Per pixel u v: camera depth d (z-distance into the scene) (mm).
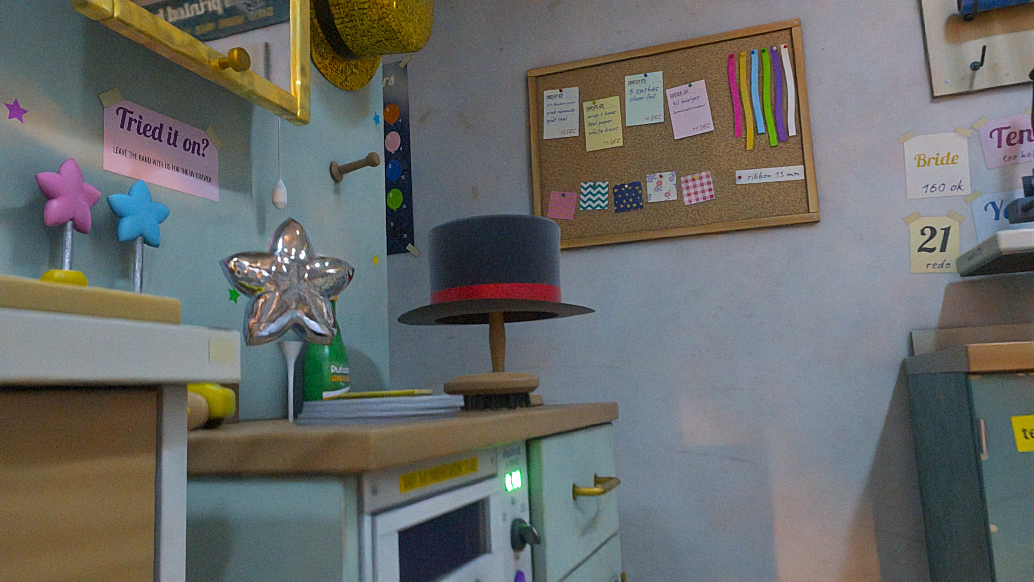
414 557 569
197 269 896
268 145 1045
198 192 908
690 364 1877
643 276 1944
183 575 396
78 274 419
